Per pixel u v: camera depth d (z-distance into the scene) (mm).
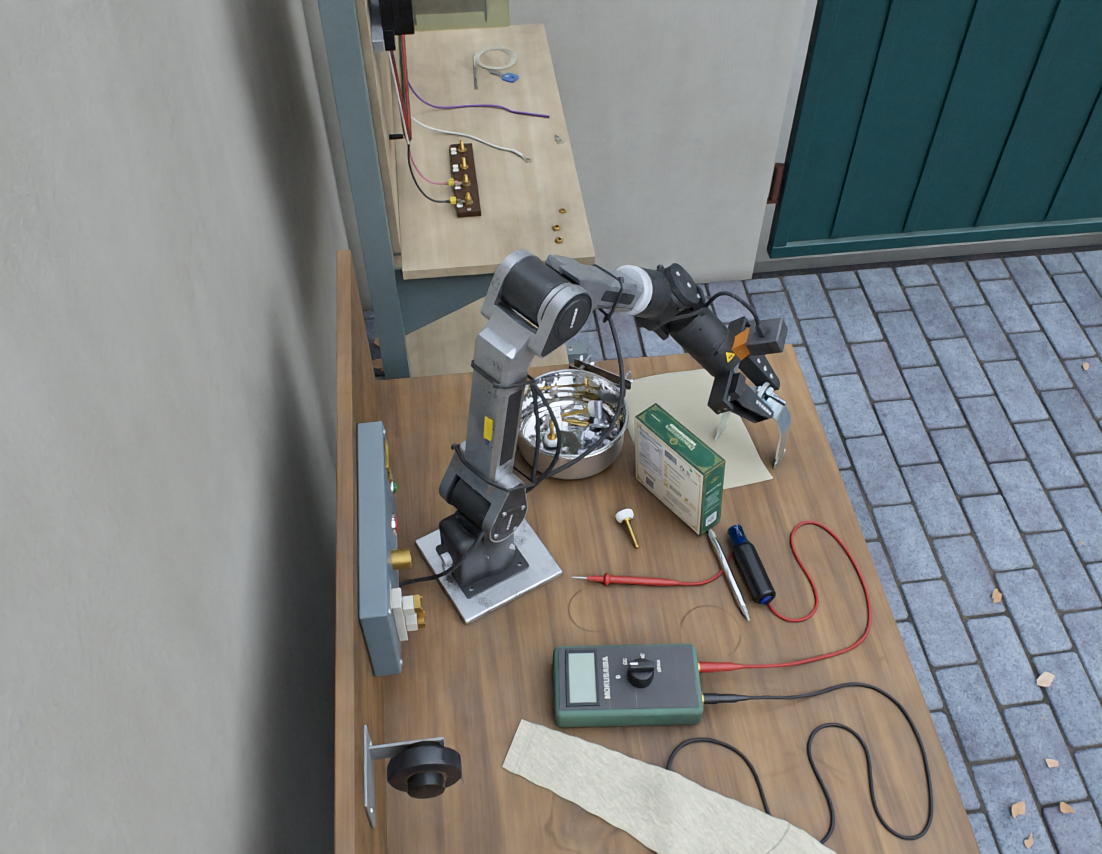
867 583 1376
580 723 1230
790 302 2874
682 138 2542
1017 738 2096
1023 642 2235
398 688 1270
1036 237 3054
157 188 931
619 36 2317
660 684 1238
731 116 2515
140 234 866
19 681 561
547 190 1714
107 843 662
